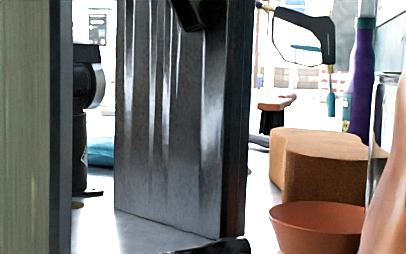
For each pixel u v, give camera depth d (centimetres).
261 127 126.5
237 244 50.4
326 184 66.2
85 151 73.4
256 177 85.8
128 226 61.1
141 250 54.2
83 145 72.8
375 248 20.5
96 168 88.3
